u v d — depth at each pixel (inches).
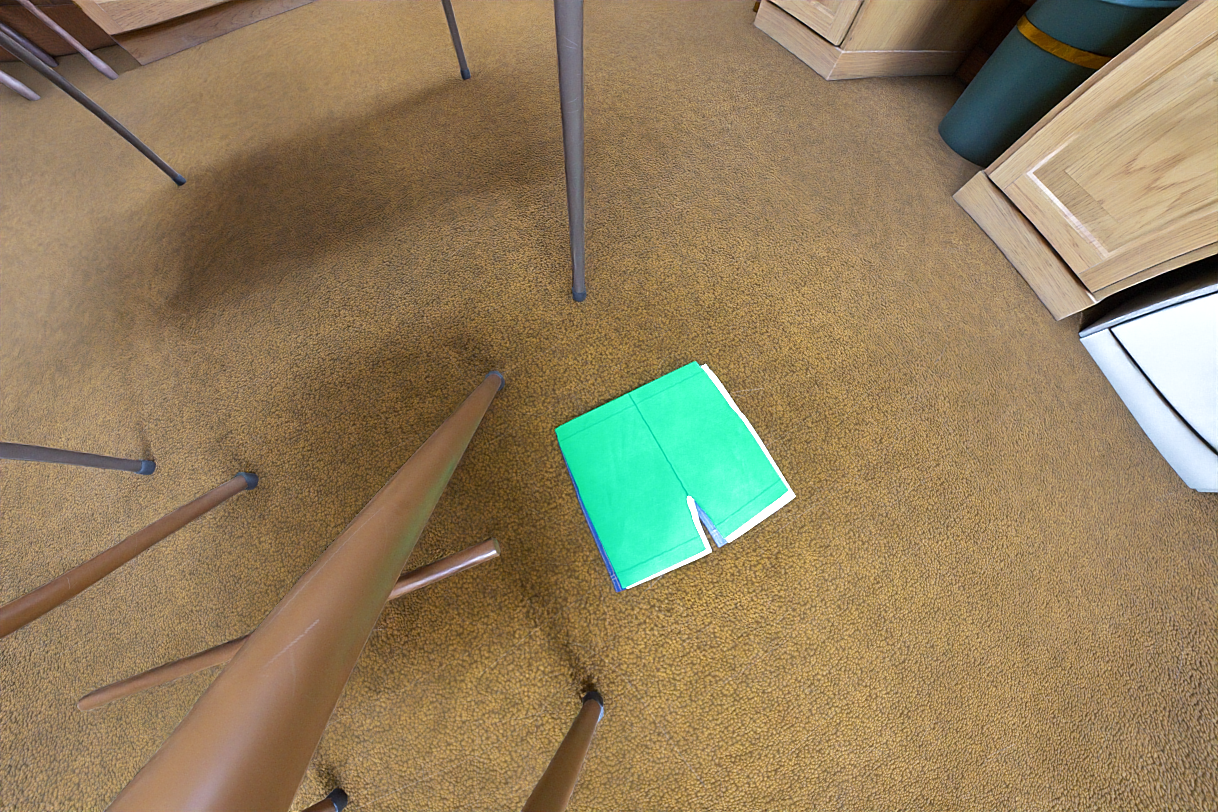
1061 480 17.14
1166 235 14.23
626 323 20.03
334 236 22.25
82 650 13.77
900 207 23.80
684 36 31.55
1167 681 13.53
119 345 19.69
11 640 13.77
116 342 19.78
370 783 12.83
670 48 30.54
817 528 16.47
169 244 22.57
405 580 8.38
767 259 21.71
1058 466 17.42
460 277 21.04
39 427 17.73
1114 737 12.80
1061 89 18.68
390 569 3.23
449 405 18.37
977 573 15.63
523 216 22.67
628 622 15.17
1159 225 14.42
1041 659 14.11
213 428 17.85
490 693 14.19
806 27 28.33
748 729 13.73
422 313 20.20
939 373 19.27
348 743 13.33
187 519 12.46
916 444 17.85
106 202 24.83
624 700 14.16
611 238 22.08
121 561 9.42
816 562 15.96
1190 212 13.57
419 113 26.74
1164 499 16.67
